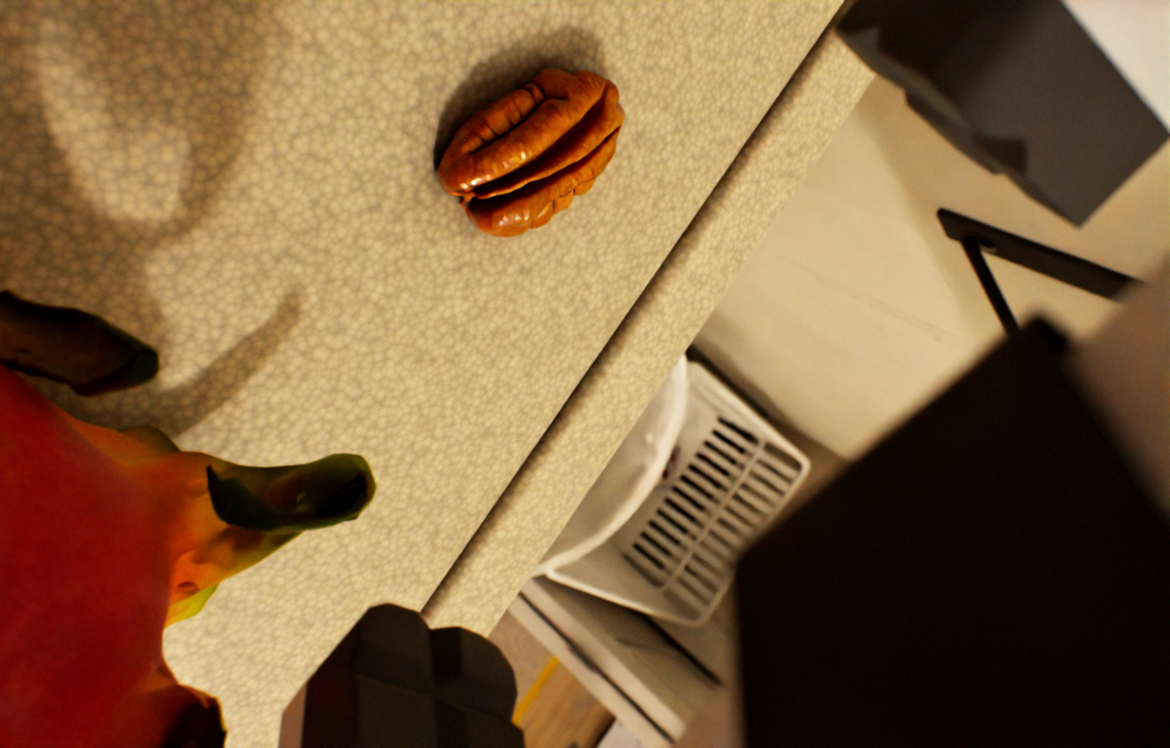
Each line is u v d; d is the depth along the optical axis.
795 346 0.965
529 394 0.165
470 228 0.141
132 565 0.078
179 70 0.105
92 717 0.069
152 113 0.105
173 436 0.124
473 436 0.161
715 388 1.357
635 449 1.123
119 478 0.084
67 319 0.092
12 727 0.061
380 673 0.084
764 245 0.668
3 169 0.098
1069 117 0.059
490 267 0.147
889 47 0.059
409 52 0.122
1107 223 0.337
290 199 0.120
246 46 0.108
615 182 0.157
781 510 1.656
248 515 0.093
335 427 0.141
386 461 0.150
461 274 0.144
